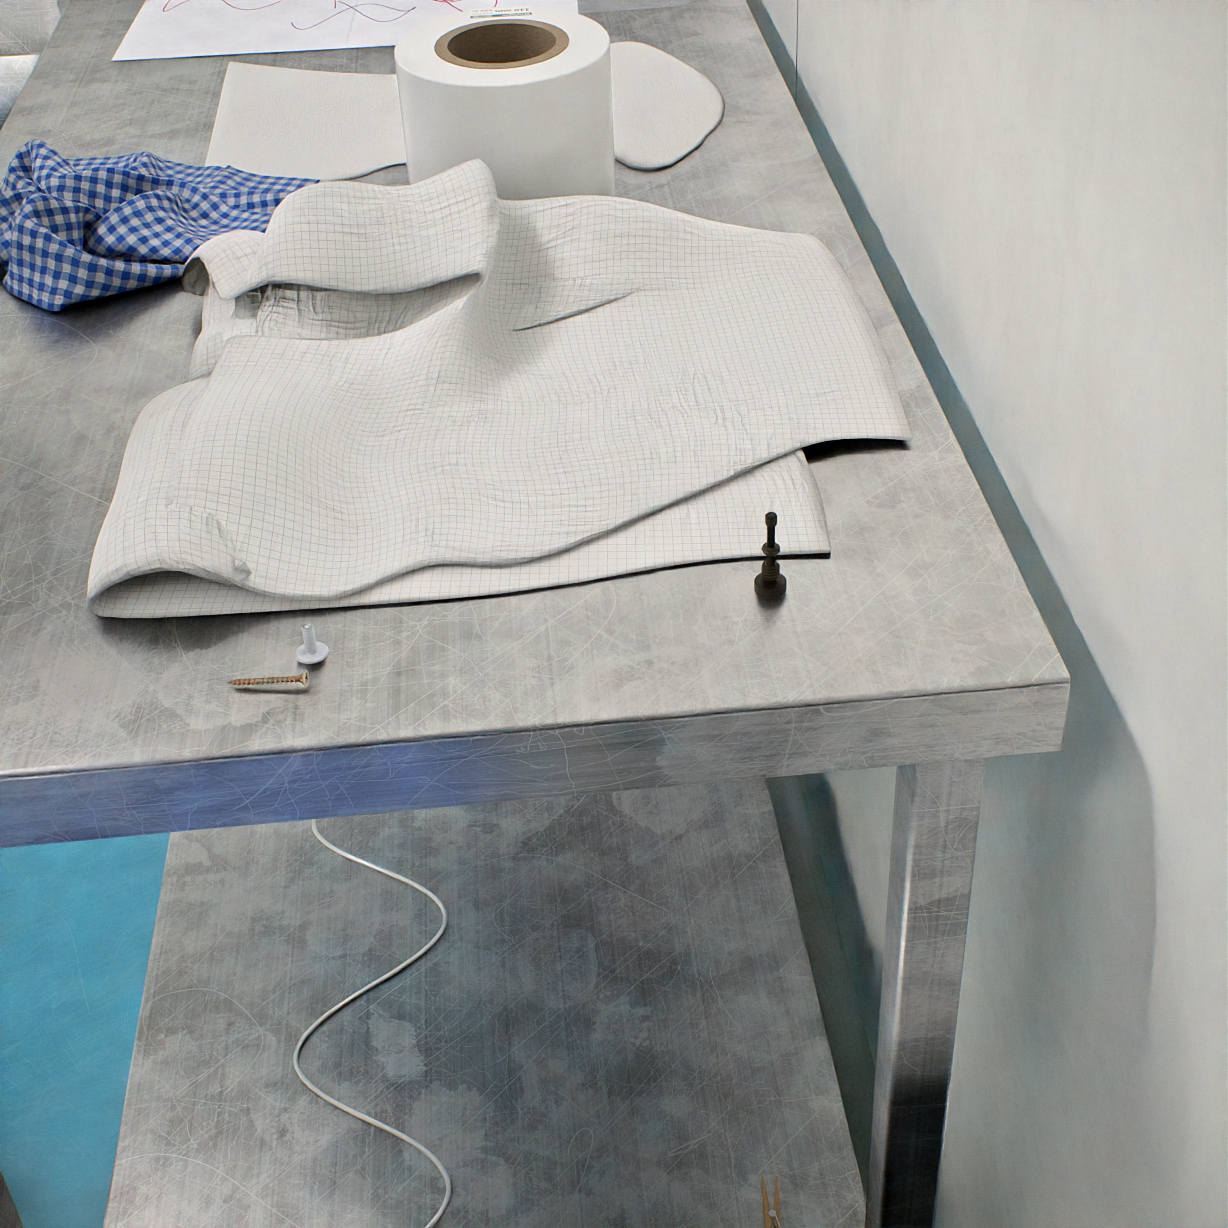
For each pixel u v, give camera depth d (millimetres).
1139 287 784
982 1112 1225
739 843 1666
